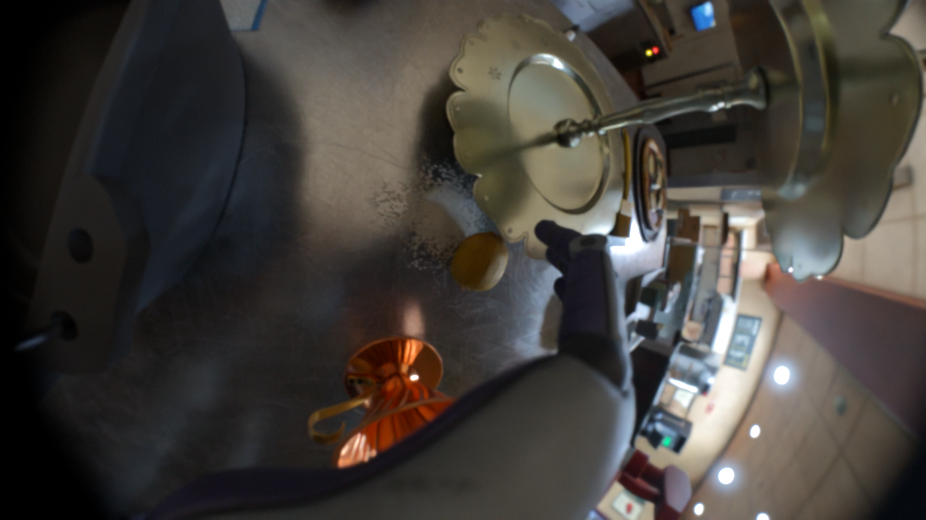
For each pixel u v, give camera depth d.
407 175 0.166
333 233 0.134
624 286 0.436
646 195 0.462
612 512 1.731
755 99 0.068
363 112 0.142
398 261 0.163
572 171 0.225
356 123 0.140
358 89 0.138
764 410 1.109
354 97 0.137
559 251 0.092
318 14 0.106
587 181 0.243
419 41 0.162
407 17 0.152
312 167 0.124
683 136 3.428
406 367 0.158
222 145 0.066
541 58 0.191
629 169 0.360
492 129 0.152
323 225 0.130
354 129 0.140
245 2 0.065
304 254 0.121
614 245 0.363
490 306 0.216
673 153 4.117
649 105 0.133
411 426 0.123
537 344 0.263
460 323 0.196
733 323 2.453
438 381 0.177
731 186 1.091
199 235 0.062
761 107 0.068
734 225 2.777
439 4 0.168
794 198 0.054
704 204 1.809
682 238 1.871
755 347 1.928
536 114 0.192
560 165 0.212
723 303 2.599
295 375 0.106
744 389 1.792
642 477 0.099
